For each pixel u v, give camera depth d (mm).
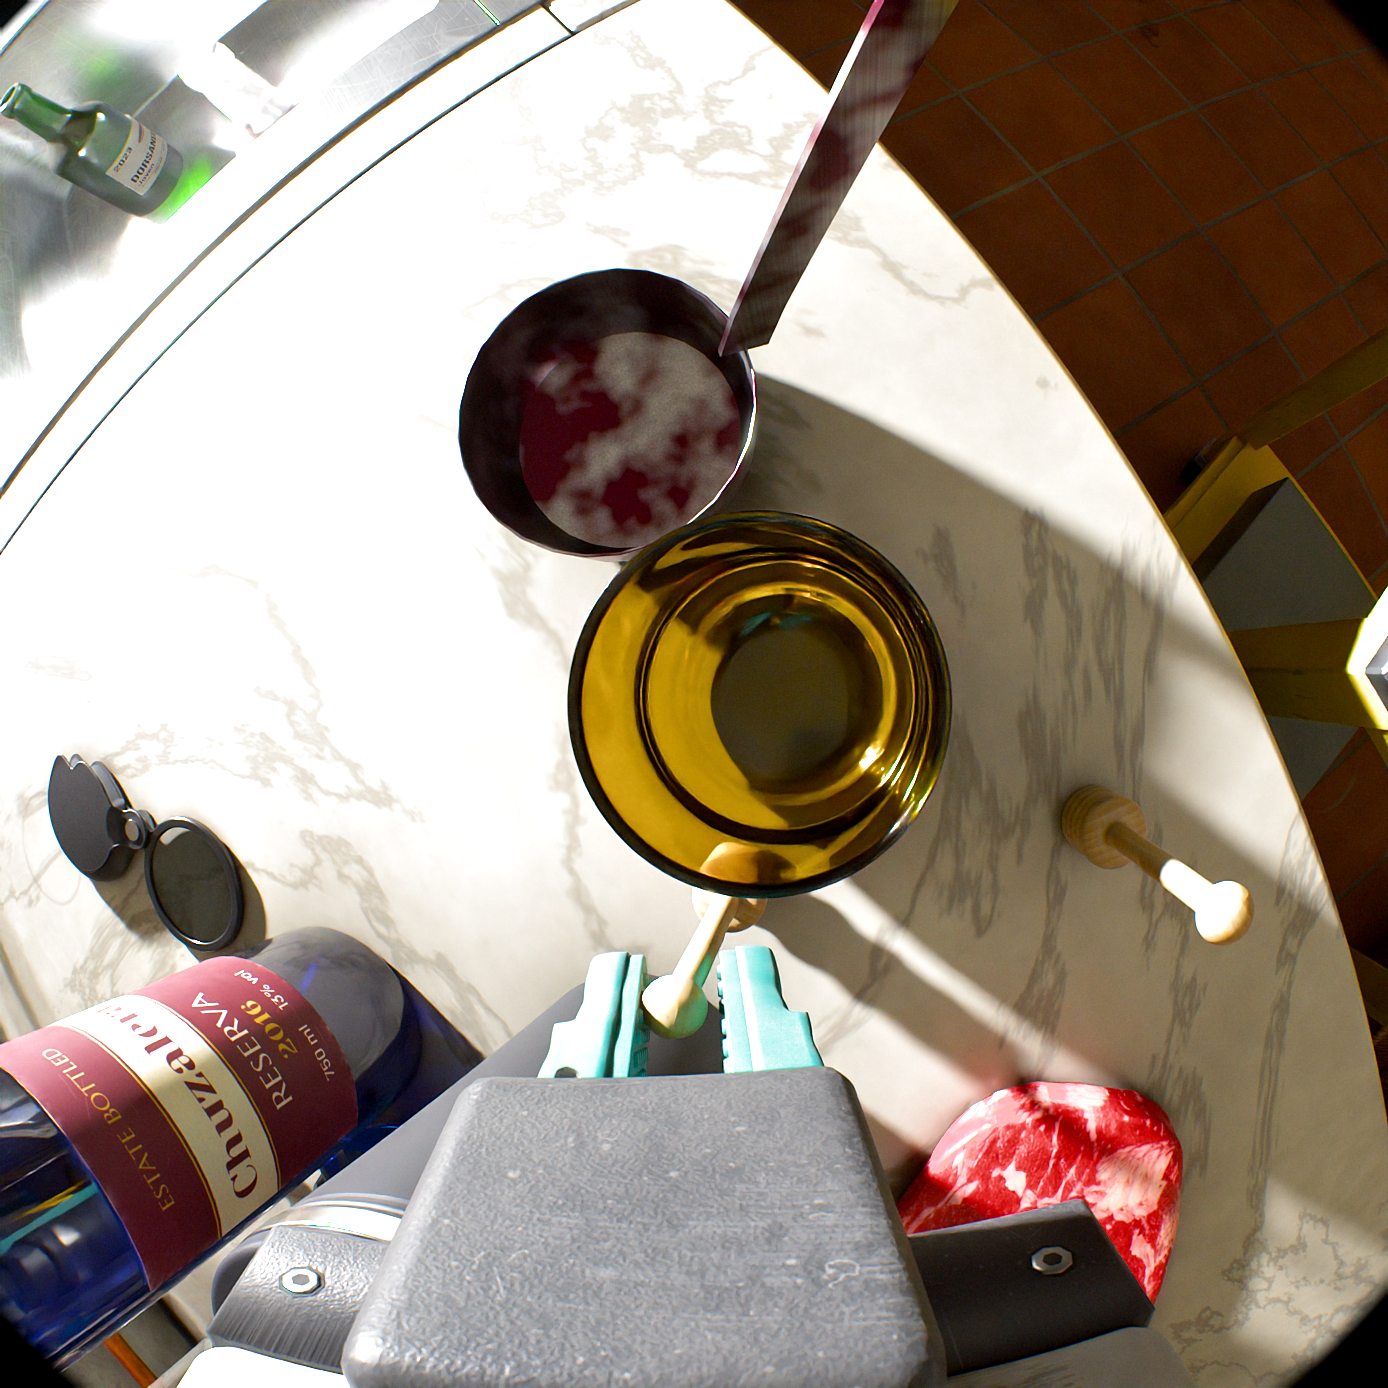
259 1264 57
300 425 282
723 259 252
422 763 273
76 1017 165
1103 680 232
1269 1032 218
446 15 272
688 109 254
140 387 301
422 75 275
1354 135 919
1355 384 559
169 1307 323
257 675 286
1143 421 1044
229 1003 201
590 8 261
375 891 277
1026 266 1072
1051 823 235
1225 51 969
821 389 247
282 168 286
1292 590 721
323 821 281
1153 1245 209
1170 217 1020
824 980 248
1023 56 1054
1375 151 910
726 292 252
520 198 266
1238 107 975
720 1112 56
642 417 254
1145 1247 209
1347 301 956
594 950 262
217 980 209
